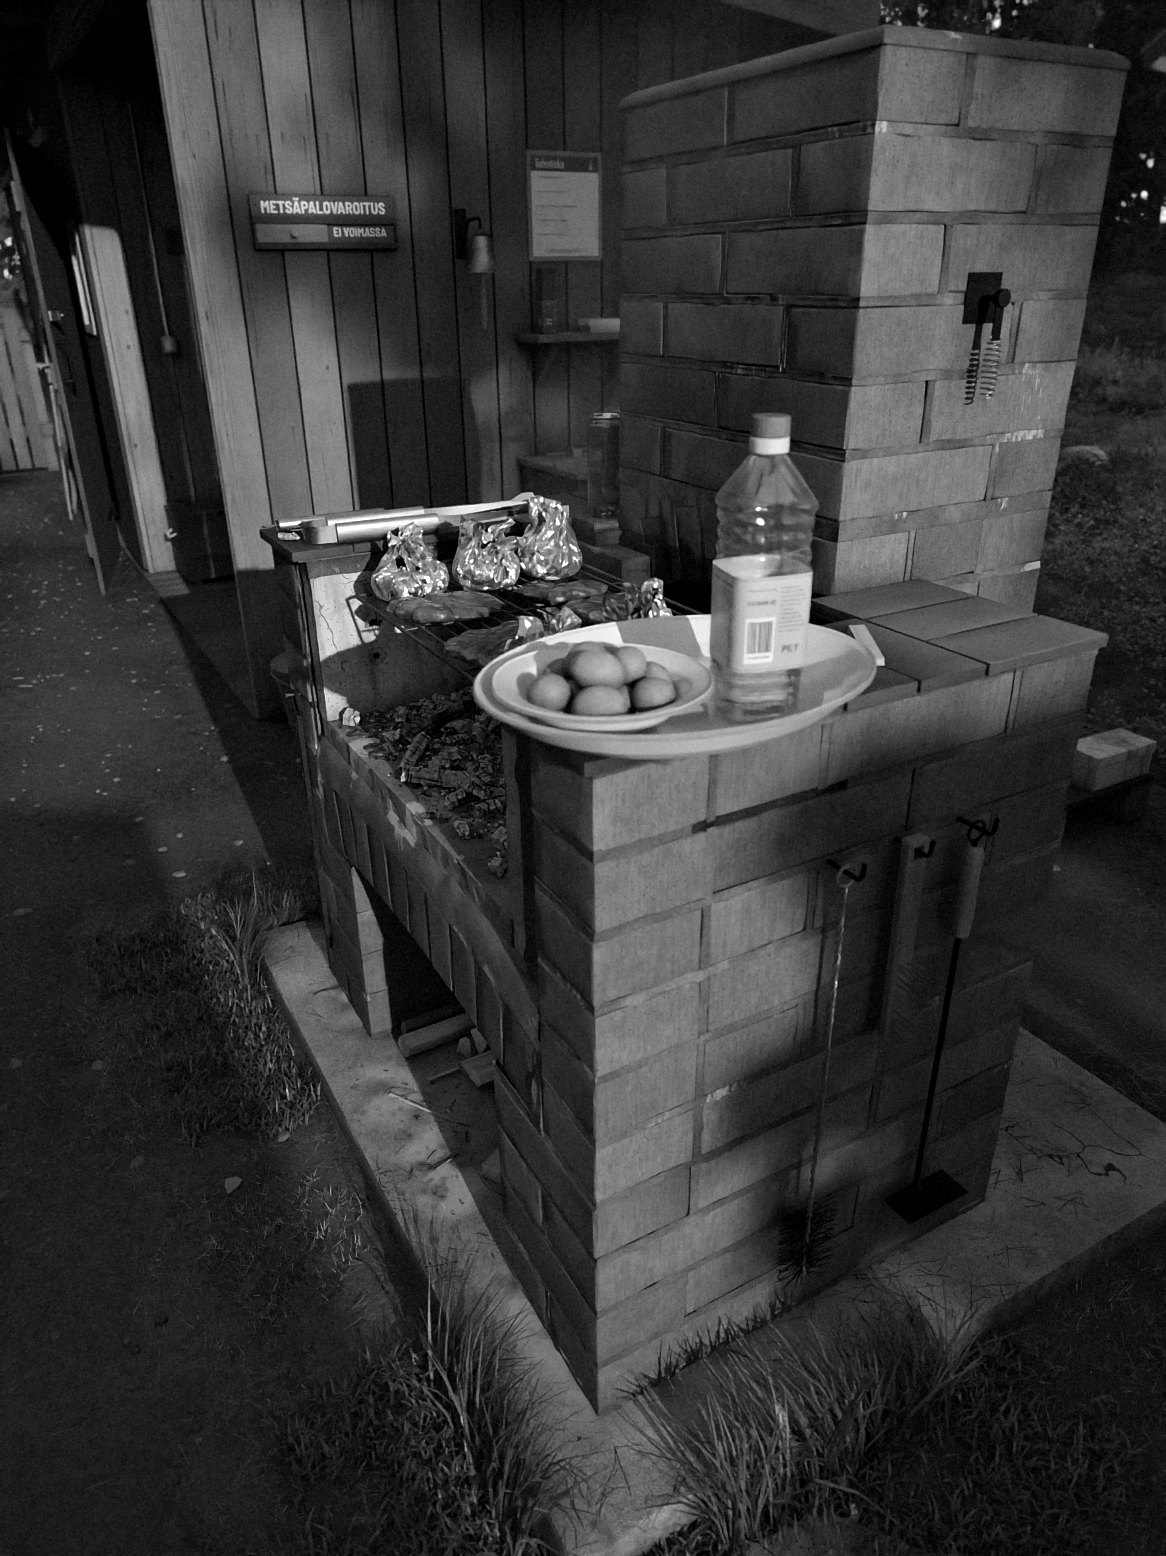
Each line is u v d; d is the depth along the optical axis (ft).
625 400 5.789
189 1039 6.913
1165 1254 5.371
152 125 15.758
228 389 10.538
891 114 3.940
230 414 10.632
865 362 4.302
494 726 5.579
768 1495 4.204
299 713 6.256
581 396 12.423
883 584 4.812
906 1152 4.865
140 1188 5.852
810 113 4.193
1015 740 4.121
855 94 3.980
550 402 12.261
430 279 11.098
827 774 3.663
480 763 5.278
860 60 3.926
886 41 3.814
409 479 11.779
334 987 7.158
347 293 10.751
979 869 4.093
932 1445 4.513
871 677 3.318
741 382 4.906
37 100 16.727
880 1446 4.475
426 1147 5.826
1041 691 4.083
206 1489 4.390
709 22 11.539
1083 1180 5.553
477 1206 5.453
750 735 3.023
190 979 7.603
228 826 9.730
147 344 16.775
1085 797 9.062
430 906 4.898
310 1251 5.461
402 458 11.653
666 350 5.363
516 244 11.402
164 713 12.297
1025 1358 4.870
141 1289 5.268
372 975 6.468
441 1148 5.820
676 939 3.600
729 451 5.092
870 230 4.084
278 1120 6.237
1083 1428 4.570
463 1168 5.686
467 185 10.934
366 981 6.464
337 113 10.115
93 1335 5.044
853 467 4.476
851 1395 4.372
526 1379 4.593
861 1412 4.379
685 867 3.488
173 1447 4.552
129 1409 4.709
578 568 5.786
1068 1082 6.221
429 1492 4.337
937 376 4.527
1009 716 4.042
